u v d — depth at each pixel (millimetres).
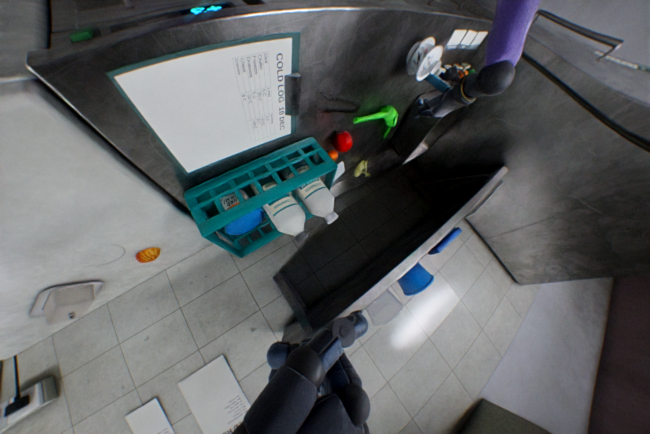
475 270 949
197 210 395
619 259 509
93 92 187
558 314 905
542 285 969
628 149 409
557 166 582
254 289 781
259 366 672
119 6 240
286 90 352
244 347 691
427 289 875
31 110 154
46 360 549
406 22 361
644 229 443
